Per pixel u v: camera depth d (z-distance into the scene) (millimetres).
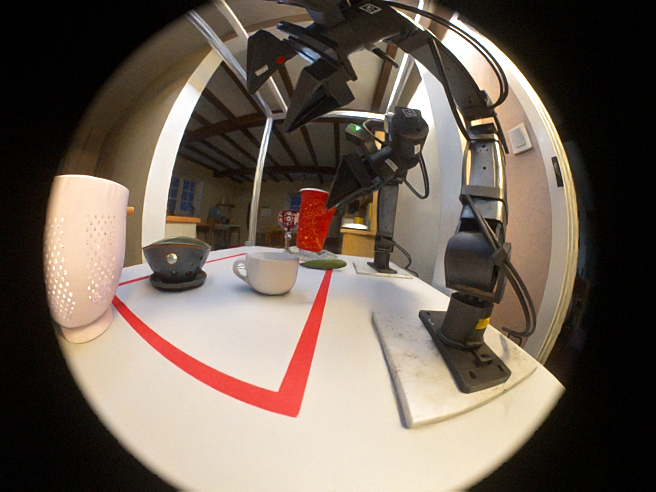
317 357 169
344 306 319
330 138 2239
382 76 835
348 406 103
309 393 116
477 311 131
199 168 3141
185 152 2288
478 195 141
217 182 3973
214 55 383
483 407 60
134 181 456
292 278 338
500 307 302
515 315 234
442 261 487
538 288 169
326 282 471
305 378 135
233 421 71
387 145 274
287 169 3548
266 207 4894
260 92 1176
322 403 106
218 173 3697
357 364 160
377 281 524
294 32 61
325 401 108
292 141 2393
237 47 408
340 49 67
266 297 323
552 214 118
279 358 160
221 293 304
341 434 74
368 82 994
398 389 113
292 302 316
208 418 65
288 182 4756
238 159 3068
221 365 128
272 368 142
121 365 56
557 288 99
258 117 1554
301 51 97
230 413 78
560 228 95
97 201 55
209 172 3542
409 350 165
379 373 144
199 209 3512
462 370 103
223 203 4314
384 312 274
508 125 186
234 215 5021
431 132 712
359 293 401
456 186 404
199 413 65
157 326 145
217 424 63
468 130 183
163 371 87
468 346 129
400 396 105
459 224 158
